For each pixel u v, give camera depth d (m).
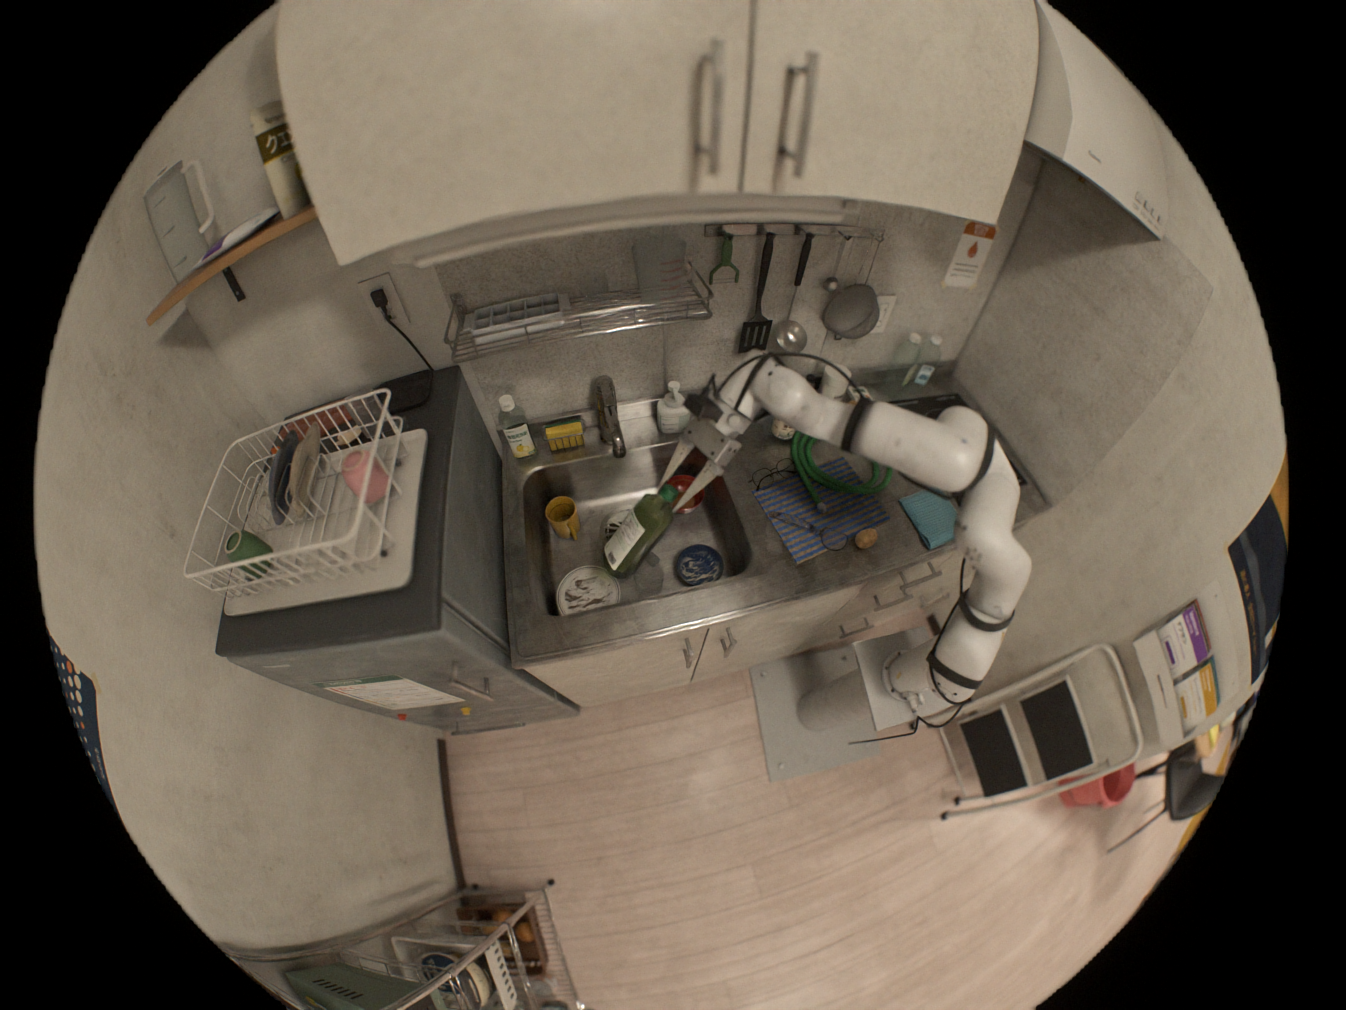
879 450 0.524
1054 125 0.252
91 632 0.183
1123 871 0.599
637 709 1.442
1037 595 1.015
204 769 0.352
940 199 0.410
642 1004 0.786
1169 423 0.504
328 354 0.709
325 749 0.727
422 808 1.030
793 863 1.102
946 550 0.859
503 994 0.490
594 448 1.036
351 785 0.763
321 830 0.583
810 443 1.024
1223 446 0.337
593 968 0.877
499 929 0.627
